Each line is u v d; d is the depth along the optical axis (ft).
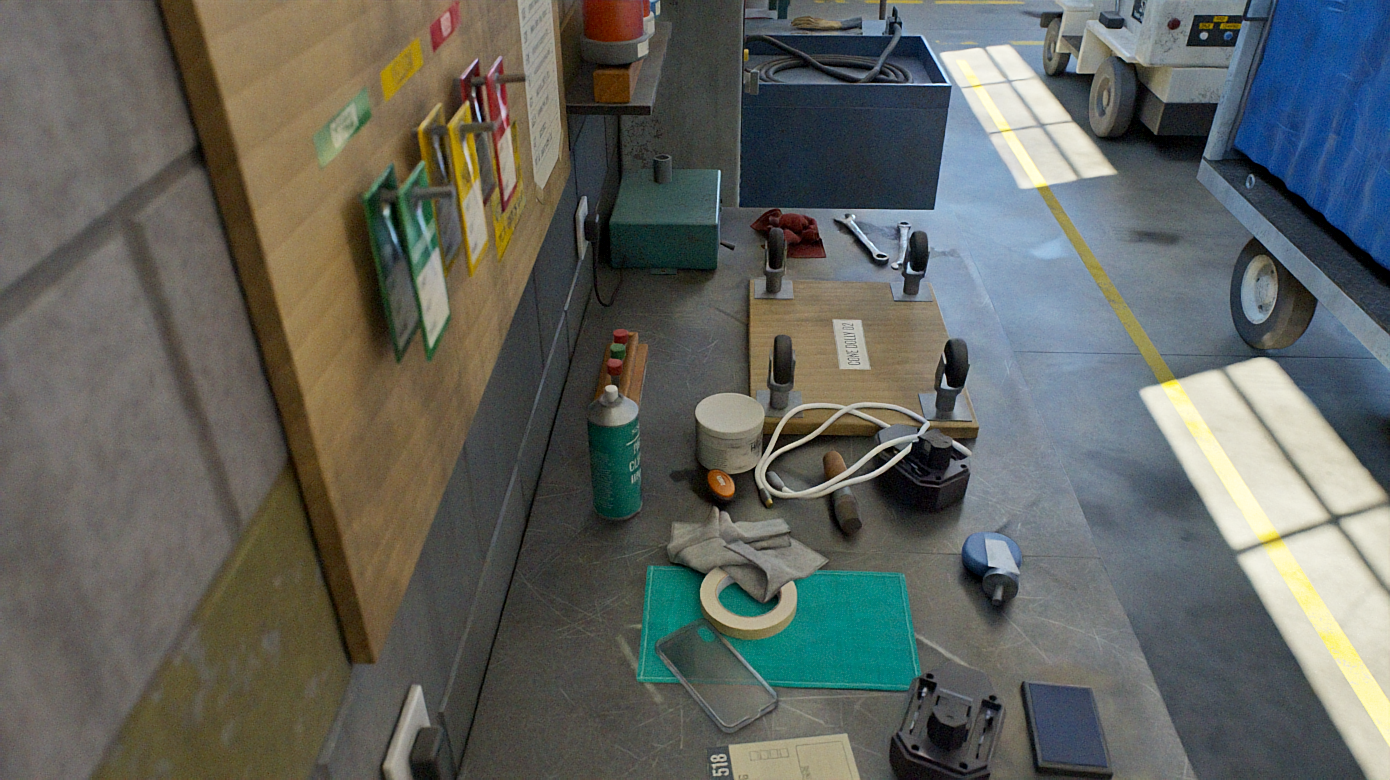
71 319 1.340
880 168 10.004
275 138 1.773
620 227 6.213
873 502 4.446
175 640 1.634
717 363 5.424
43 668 1.299
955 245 6.644
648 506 4.430
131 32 1.458
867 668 3.656
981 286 6.156
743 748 3.372
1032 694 3.496
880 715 3.488
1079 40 18.427
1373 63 8.694
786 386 4.812
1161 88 15.469
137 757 1.518
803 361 5.286
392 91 2.364
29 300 1.275
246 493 1.838
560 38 4.975
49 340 1.297
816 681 3.608
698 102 7.267
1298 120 9.853
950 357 4.628
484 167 3.021
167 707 1.597
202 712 1.703
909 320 5.647
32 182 1.259
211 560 1.719
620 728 3.447
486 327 3.320
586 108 4.966
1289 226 9.838
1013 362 5.419
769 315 5.702
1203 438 9.772
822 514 4.380
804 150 9.934
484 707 3.524
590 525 4.326
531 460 4.470
